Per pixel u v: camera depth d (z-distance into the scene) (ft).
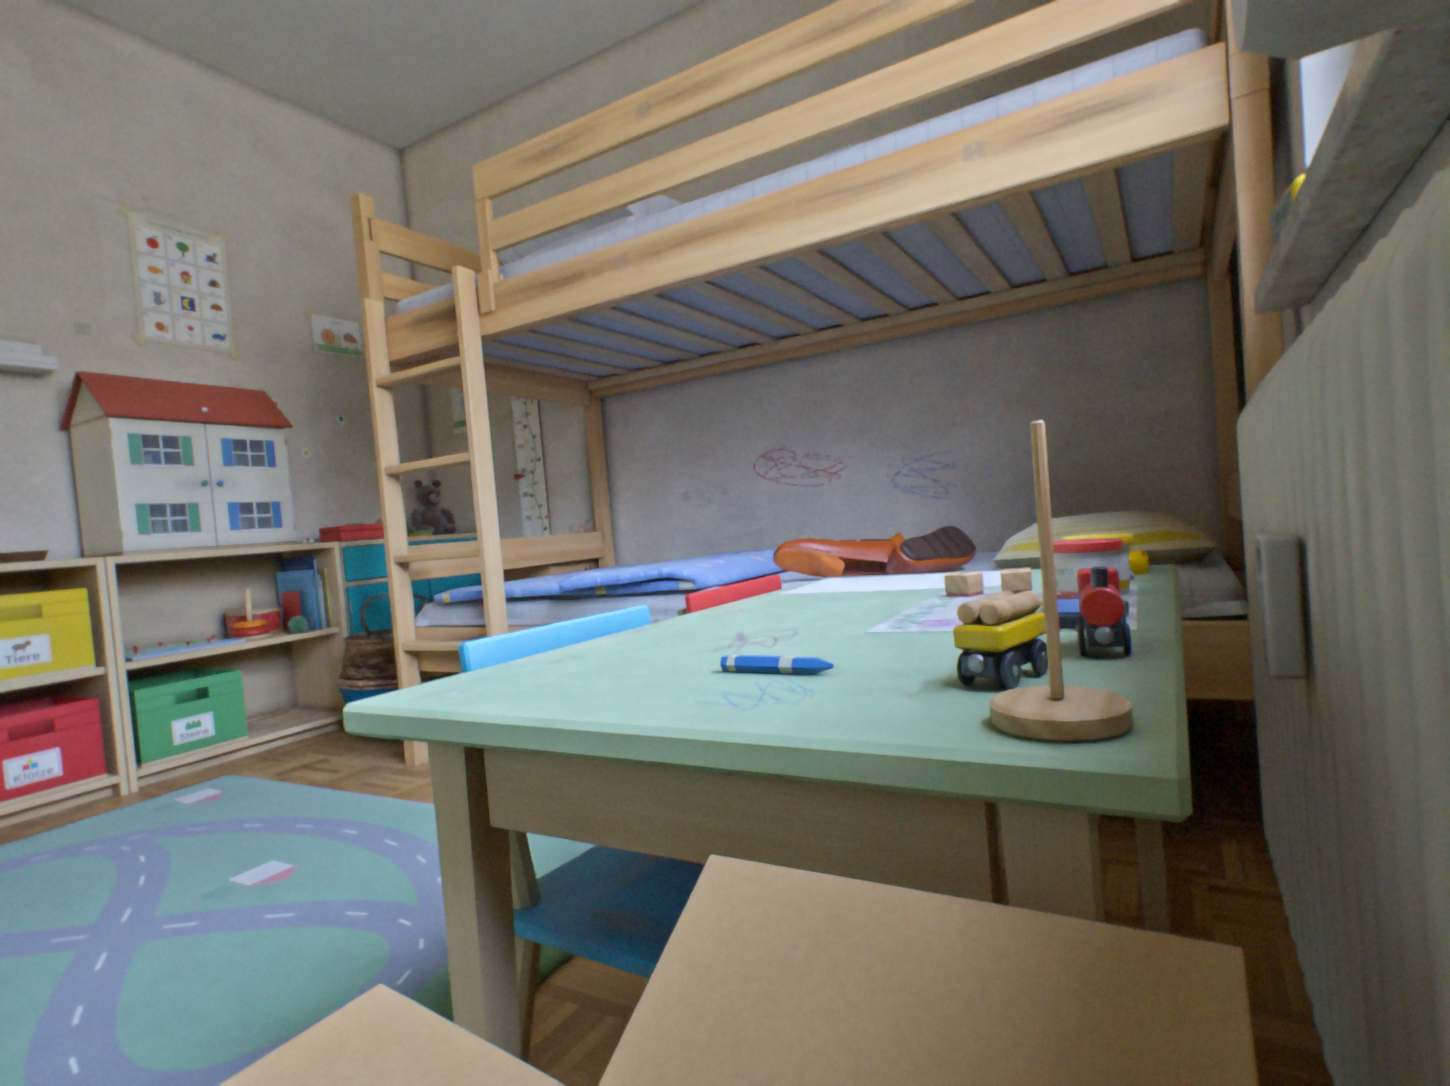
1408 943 1.002
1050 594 1.150
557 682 1.852
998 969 0.895
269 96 9.708
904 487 7.886
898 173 4.552
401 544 6.947
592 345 7.792
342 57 9.158
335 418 10.198
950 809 1.257
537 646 2.452
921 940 0.954
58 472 7.653
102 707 7.073
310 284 10.014
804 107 4.829
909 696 1.418
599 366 8.695
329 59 9.176
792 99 8.214
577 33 9.067
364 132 10.805
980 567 5.795
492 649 2.307
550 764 1.701
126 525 7.288
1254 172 3.678
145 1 8.033
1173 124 3.854
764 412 8.630
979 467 7.500
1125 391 6.830
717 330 7.666
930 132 4.580
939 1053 0.841
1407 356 0.845
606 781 1.623
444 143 10.865
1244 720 6.391
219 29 8.526
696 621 2.814
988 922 0.946
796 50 4.829
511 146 10.244
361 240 6.985
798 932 1.018
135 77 8.449
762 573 6.489
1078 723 1.067
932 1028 0.865
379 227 7.156
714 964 1.018
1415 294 0.835
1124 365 6.820
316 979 3.628
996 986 0.880
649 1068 0.930
